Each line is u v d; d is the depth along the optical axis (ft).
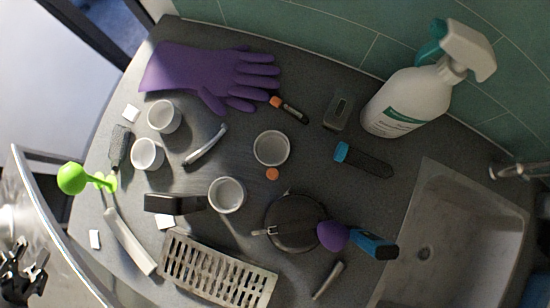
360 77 1.358
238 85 1.305
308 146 1.290
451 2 0.596
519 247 1.091
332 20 1.041
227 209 1.219
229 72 1.307
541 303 0.706
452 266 1.649
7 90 1.644
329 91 1.345
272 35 1.377
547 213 0.962
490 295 1.149
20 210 1.155
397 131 1.110
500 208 1.242
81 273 1.102
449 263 1.660
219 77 1.304
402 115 0.908
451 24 0.449
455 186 1.308
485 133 1.234
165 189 1.267
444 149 1.264
